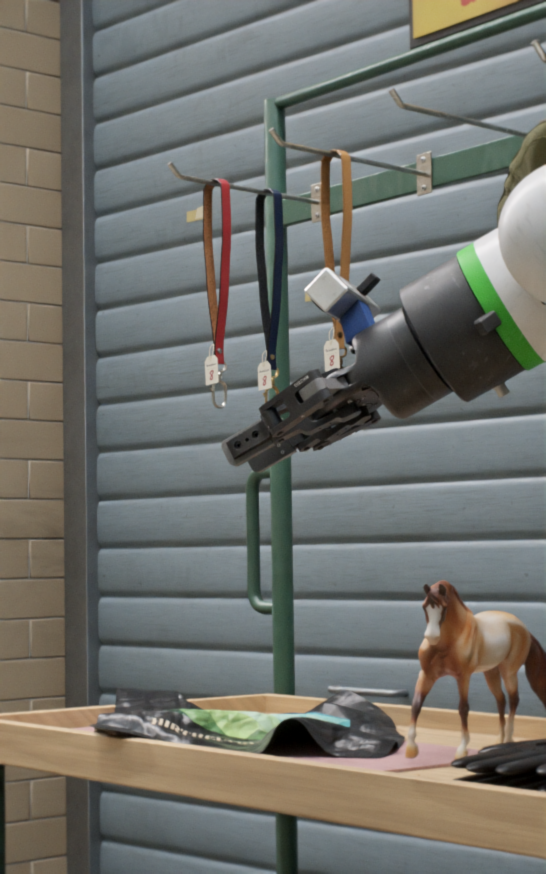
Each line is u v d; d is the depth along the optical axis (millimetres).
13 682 2689
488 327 1237
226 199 1850
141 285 2680
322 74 2398
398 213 2282
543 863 2071
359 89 2349
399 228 2280
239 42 2530
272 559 1994
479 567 2158
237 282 2523
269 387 1878
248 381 2493
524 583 2105
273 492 1996
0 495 2695
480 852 2144
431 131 2255
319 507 2372
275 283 1888
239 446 1321
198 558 2557
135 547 2680
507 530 2130
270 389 2006
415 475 2246
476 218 2183
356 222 2339
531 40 2132
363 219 2330
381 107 2312
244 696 1955
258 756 1366
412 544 2249
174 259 2623
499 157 1725
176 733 1591
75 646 2736
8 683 2683
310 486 2395
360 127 2340
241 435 1314
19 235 2749
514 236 1112
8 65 2756
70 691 2741
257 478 2035
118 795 2683
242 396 2498
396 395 1284
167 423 2620
